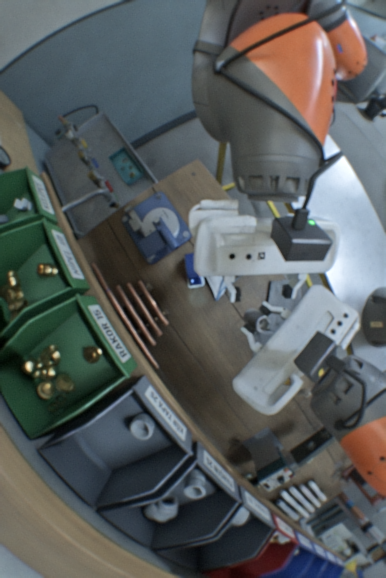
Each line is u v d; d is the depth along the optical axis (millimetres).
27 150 560
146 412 259
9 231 196
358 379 134
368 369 171
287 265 231
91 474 213
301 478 572
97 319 239
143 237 604
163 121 1435
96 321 235
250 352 598
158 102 1213
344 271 575
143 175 762
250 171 167
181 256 611
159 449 255
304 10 84
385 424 125
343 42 179
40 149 800
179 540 170
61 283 267
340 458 575
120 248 612
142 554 153
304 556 201
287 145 138
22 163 487
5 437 57
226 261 225
